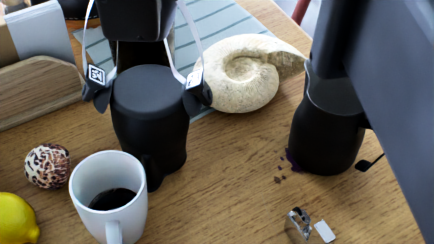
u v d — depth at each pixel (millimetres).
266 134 656
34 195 586
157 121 523
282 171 621
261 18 802
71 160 619
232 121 668
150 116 518
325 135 563
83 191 521
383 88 135
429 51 112
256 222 576
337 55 159
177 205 586
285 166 626
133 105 524
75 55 733
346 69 159
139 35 378
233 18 798
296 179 615
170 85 547
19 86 616
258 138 652
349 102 622
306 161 604
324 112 541
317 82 595
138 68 564
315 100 634
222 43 704
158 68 566
